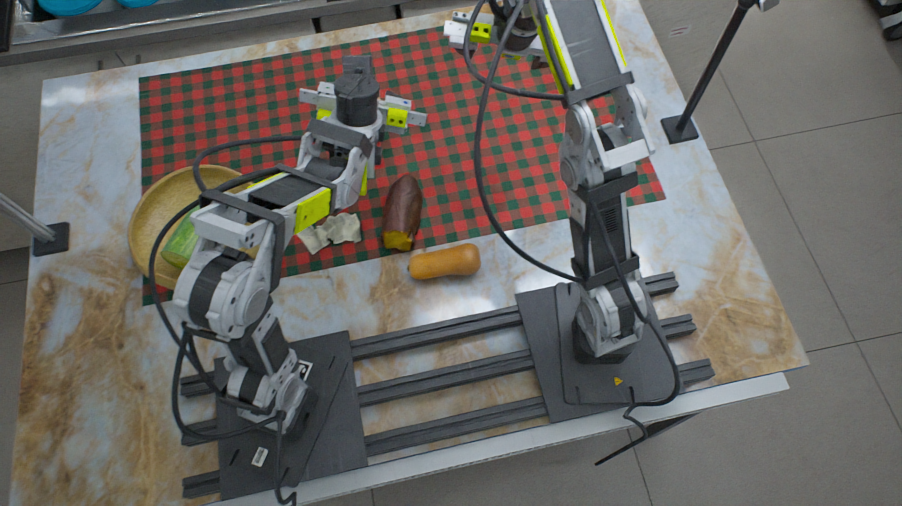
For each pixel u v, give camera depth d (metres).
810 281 2.056
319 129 0.811
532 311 1.044
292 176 0.778
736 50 2.475
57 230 1.155
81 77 1.323
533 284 1.103
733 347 1.048
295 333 1.074
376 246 1.141
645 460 1.828
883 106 2.345
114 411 1.024
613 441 1.853
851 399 1.892
